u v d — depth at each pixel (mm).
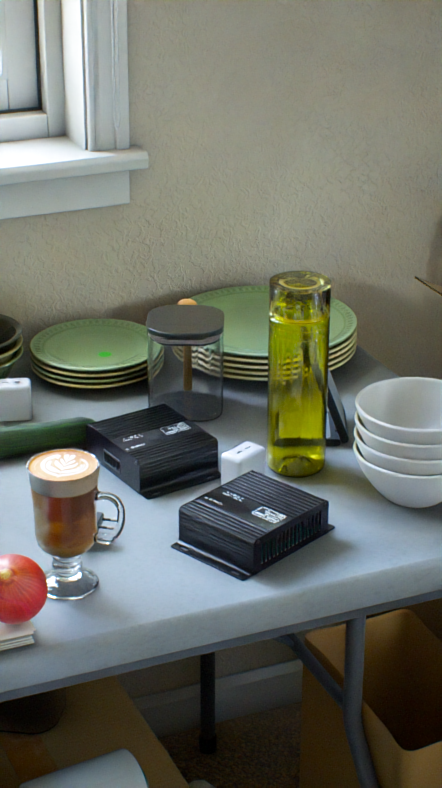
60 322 2334
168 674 2665
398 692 2382
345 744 2185
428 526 1847
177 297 2396
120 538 1819
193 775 2604
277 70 2317
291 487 1840
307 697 2280
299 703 2786
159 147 2289
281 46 2304
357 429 1895
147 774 1917
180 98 2273
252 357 2183
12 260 2267
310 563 1770
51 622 1659
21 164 2181
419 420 1924
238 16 2260
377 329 2564
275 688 2755
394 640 2337
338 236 2467
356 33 2344
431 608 2487
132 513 1873
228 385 2207
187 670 2678
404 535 1828
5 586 1575
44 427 2004
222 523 1760
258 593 1712
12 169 2170
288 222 2422
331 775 2249
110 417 2112
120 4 2167
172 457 1922
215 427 2085
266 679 2739
